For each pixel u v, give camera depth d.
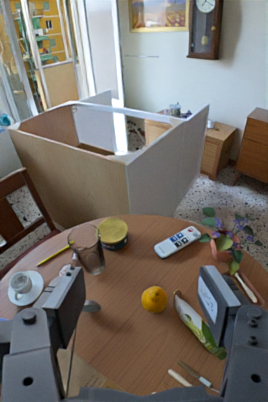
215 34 1.583
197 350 0.442
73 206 1.361
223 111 2.099
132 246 0.691
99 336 0.476
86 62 2.347
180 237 0.686
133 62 2.439
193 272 0.608
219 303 0.076
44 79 3.415
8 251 1.555
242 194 1.998
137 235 0.725
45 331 0.057
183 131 1.241
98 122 2.021
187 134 1.332
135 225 0.760
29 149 1.253
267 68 1.579
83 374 0.403
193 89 2.172
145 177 1.015
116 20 1.678
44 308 0.070
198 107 2.262
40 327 0.058
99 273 0.617
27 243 1.619
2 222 0.888
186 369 0.402
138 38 2.193
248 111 1.923
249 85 1.772
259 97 1.775
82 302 0.101
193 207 1.885
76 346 0.456
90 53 2.133
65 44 3.445
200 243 0.688
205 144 1.976
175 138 1.170
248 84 1.773
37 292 0.550
